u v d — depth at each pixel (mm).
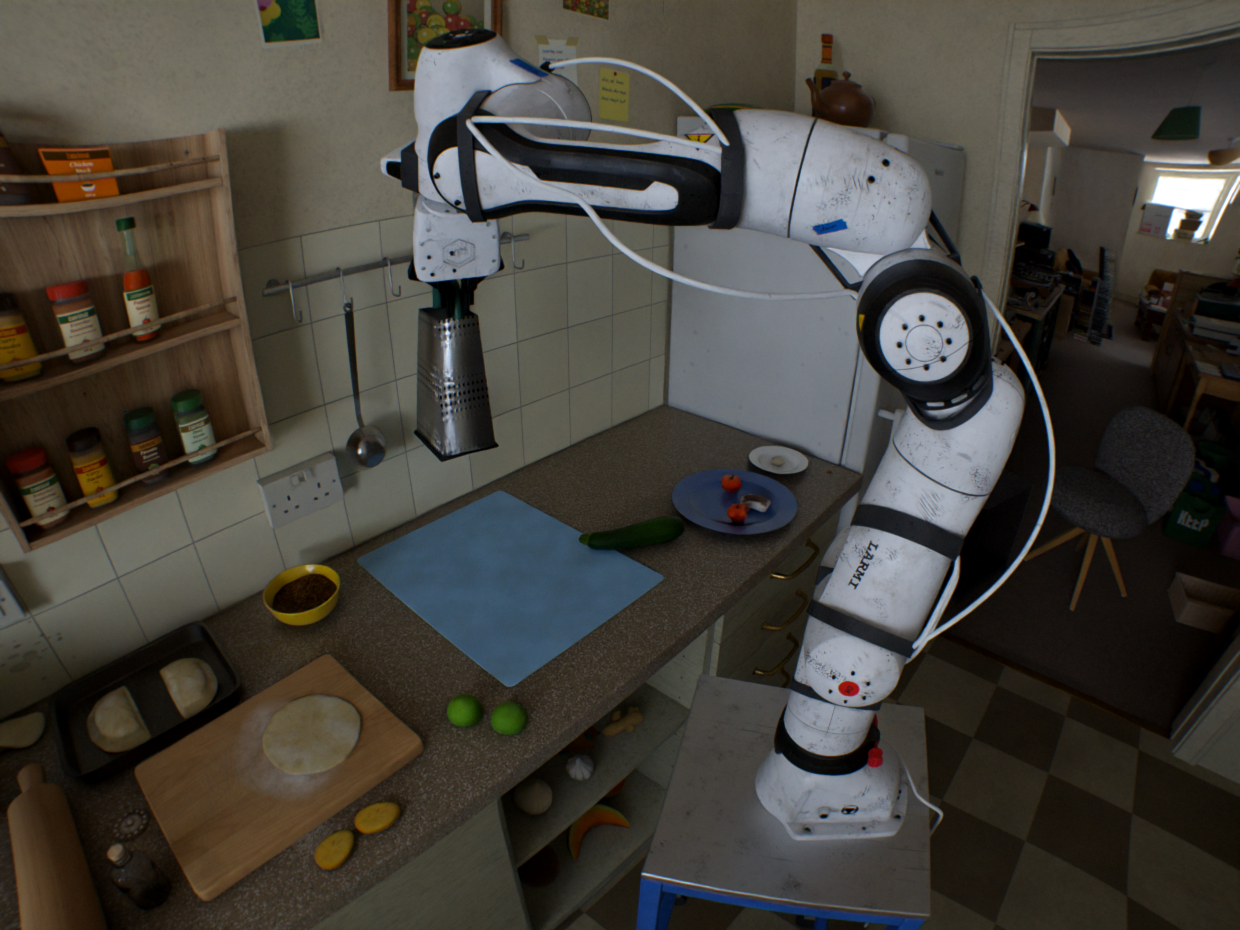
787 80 1806
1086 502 2230
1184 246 8583
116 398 788
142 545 888
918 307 431
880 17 1562
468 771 795
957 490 537
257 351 956
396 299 1126
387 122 979
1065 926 1264
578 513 1354
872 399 1440
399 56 927
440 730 853
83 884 549
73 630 820
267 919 573
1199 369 3159
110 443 800
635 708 1358
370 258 1055
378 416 1183
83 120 641
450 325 812
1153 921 1267
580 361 1552
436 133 490
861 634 572
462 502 1385
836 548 719
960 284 426
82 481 736
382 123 973
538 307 1393
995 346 1812
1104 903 1303
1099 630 2253
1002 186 1542
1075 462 3626
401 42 924
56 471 743
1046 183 7219
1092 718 1855
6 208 565
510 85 530
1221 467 3214
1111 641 2188
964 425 509
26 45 592
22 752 722
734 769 877
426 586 1129
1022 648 2208
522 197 507
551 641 1017
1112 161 8039
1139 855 1403
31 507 686
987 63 1426
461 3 968
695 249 1611
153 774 696
